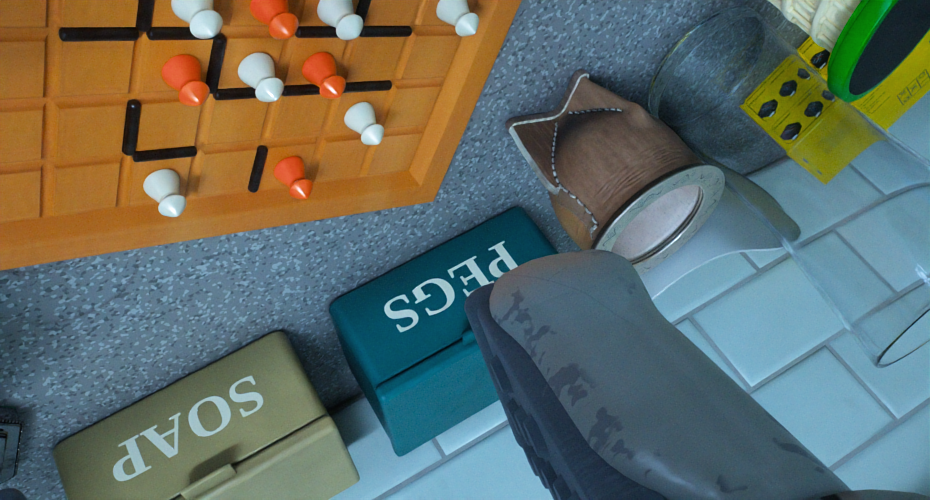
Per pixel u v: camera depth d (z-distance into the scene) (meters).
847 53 0.352
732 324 0.684
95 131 0.332
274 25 0.320
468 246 0.564
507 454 0.631
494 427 0.644
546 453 0.056
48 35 0.296
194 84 0.321
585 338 0.056
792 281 0.704
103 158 0.347
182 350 0.500
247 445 0.493
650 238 0.519
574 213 0.473
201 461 0.488
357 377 0.589
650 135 0.467
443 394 0.546
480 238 0.567
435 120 0.447
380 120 0.421
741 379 0.660
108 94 0.327
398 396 0.512
